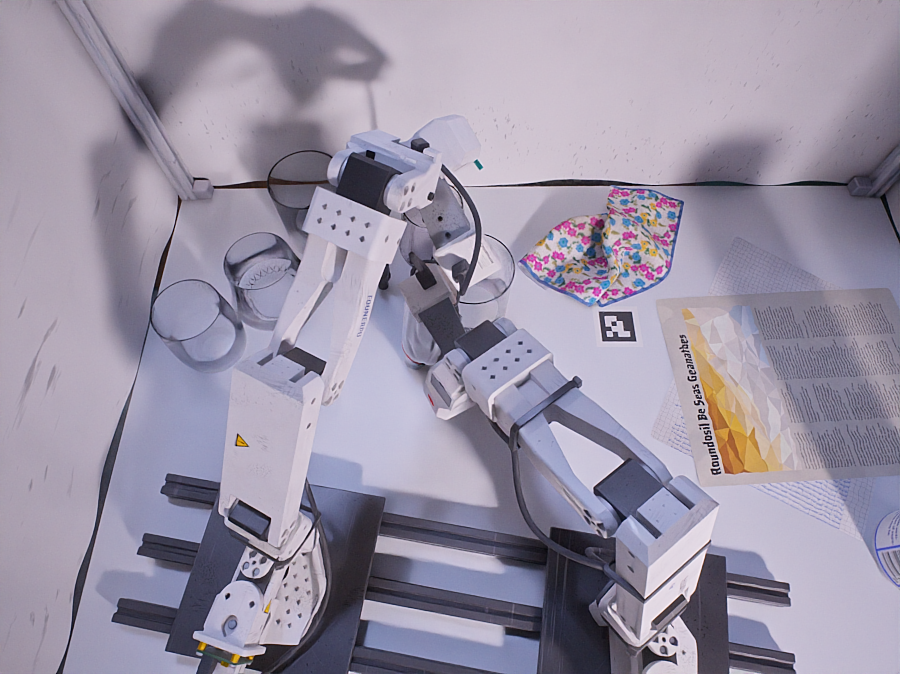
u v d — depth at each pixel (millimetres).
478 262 404
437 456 593
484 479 582
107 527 564
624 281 683
